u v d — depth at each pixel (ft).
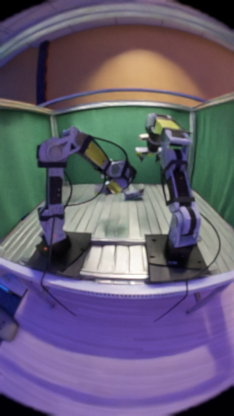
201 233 1.544
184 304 2.347
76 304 2.658
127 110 2.552
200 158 2.542
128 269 1.247
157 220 1.952
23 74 2.810
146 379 0.769
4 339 1.141
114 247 1.500
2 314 1.752
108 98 3.604
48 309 2.419
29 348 1.262
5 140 1.490
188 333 1.596
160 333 1.808
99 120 2.766
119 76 3.034
